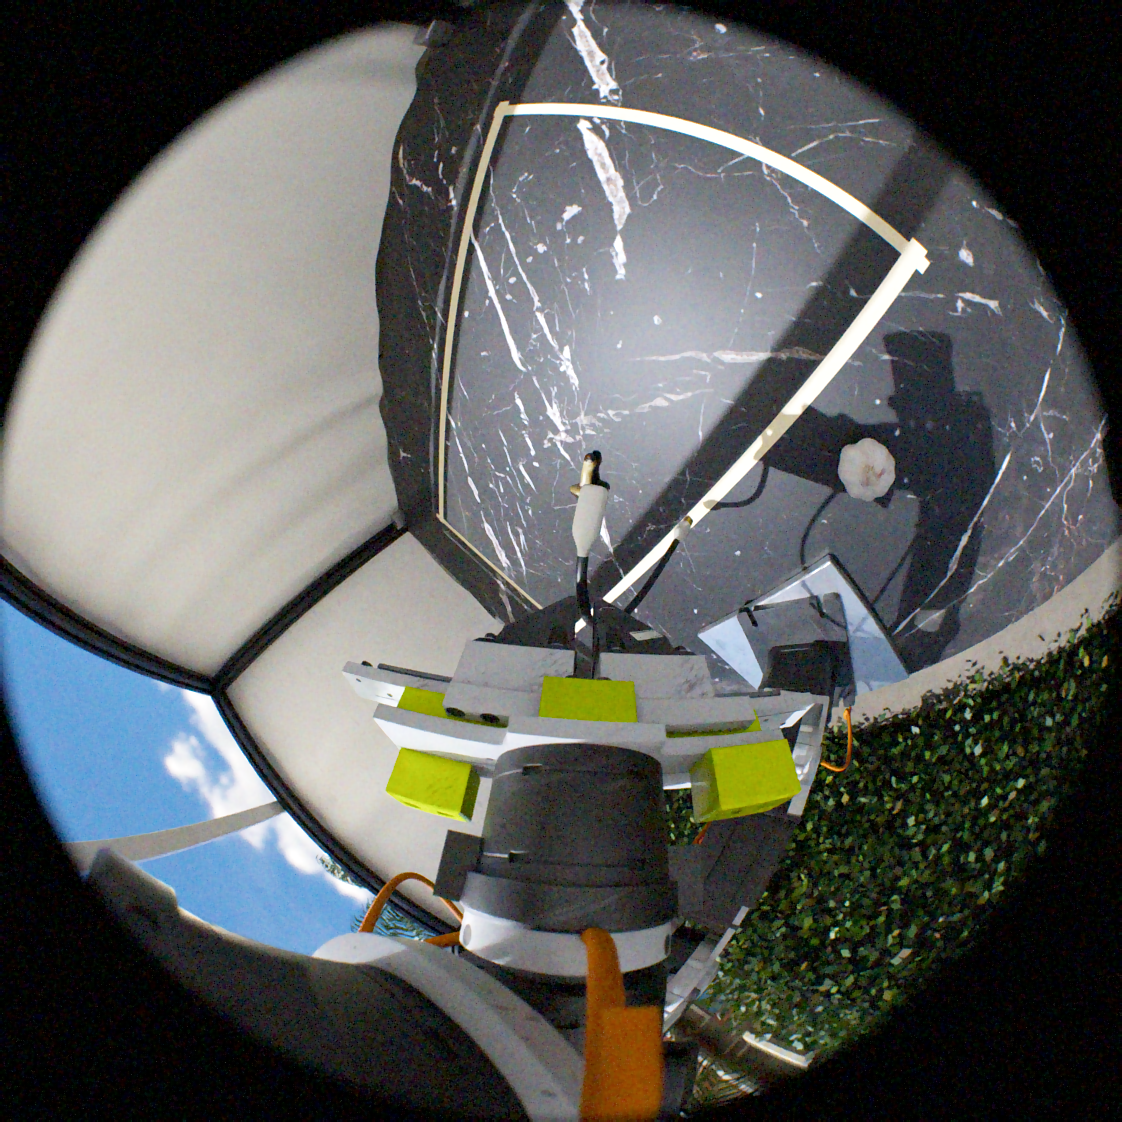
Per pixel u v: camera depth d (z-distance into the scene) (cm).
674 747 8.3
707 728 9.0
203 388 22.5
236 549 44.6
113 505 14.5
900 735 73.3
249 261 15.3
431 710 10.0
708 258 15.6
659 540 38.1
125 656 19.5
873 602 22.8
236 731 47.0
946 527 13.7
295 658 66.5
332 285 30.0
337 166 12.2
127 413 12.1
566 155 12.8
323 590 74.2
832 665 26.9
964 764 29.9
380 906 7.0
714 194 11.1
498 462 47.5
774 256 12.5
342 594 79.8
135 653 23.1
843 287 10.7
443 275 29.4
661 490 33.5
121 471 14.4
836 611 24.5
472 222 22.1
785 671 28.5
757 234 11.9
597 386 30.0
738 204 10.8
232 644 54.4
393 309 38.0
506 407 39.3
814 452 20.5
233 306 18.8
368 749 63.8
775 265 13.0
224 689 51.6
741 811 6.6
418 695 10.5
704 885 14.7
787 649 30.6
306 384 39.4
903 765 65.3
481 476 52.6
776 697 10.4
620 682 9.2
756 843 15.8
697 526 33.3
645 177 12.4
